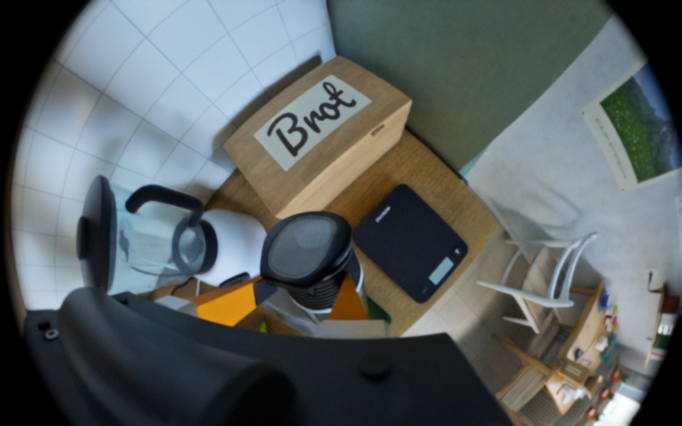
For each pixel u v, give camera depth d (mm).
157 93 172
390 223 409
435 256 393
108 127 125
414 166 437
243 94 319
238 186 470
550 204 706
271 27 226
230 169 462
